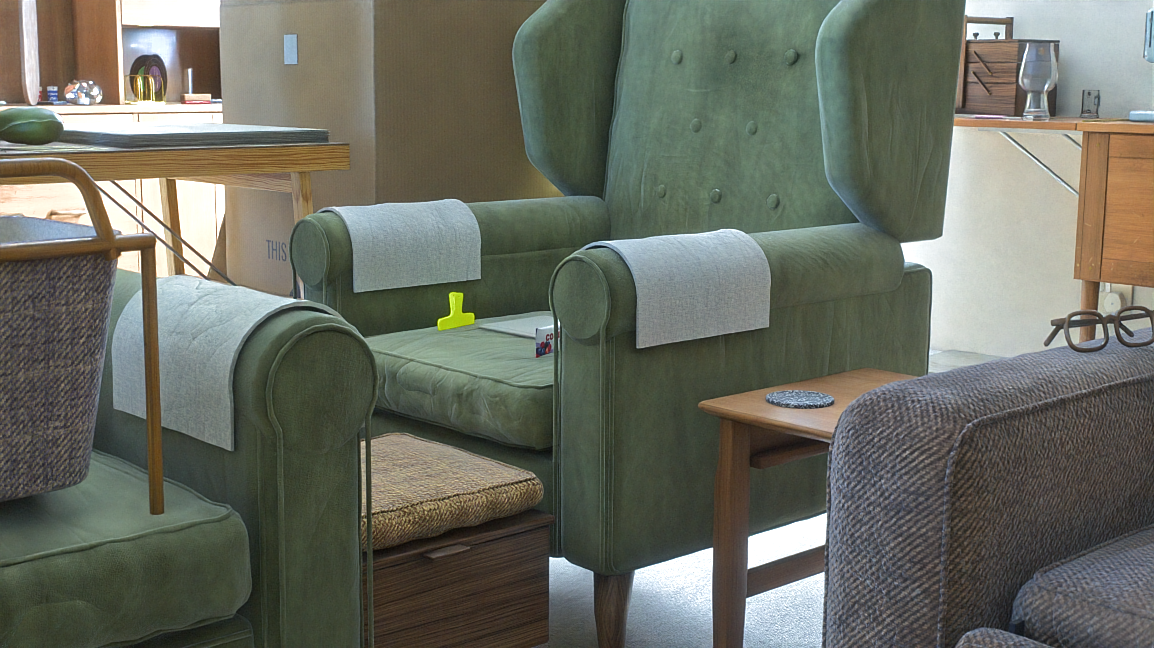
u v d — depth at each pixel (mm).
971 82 4102
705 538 2136
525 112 2758
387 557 1837
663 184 2706
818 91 2257
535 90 2734
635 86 2777
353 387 1559
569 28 2761
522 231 2675
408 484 1926
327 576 1577
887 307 2357
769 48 2541
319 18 2745
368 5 2629
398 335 2422
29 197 4921
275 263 2948
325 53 2741
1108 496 1388
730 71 2598
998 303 4174
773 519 2233
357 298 2456
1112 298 3883
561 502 2074
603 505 1990
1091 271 3461
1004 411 1283
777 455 2035
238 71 2974
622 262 1969
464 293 2601
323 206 2799
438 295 2565
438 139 2748
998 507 1265
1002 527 1272
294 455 1531
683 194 2670
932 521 1244
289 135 2578
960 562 1250
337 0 2698
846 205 2339
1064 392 1352
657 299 1980
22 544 1369
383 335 2445
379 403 2326
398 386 2273
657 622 2410
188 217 5312
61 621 1360
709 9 2650
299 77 2814
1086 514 1363
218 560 1462
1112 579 1235
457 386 2167
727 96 2602
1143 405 1424
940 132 2384
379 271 2470
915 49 2313
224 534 1472
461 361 2231
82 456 1424
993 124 3596
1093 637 1197
